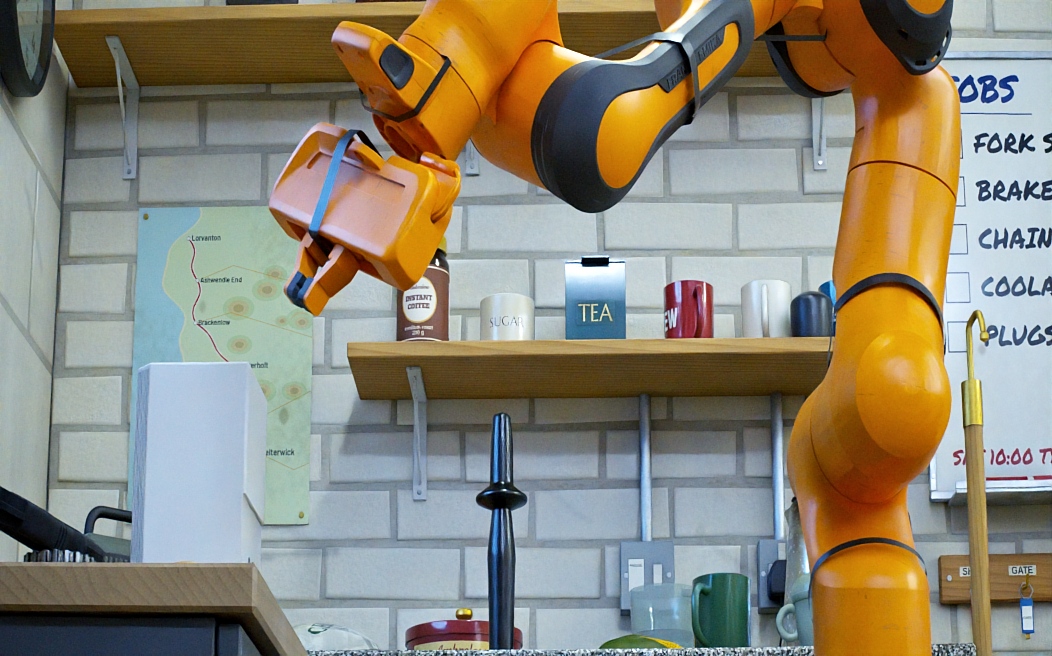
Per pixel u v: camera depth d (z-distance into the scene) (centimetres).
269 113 350.5
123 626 149.8
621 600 325.7
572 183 173.6
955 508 331.5
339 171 175.4
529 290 342.3
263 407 191.4
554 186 174.9
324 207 172.7
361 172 173.3
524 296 327.7
